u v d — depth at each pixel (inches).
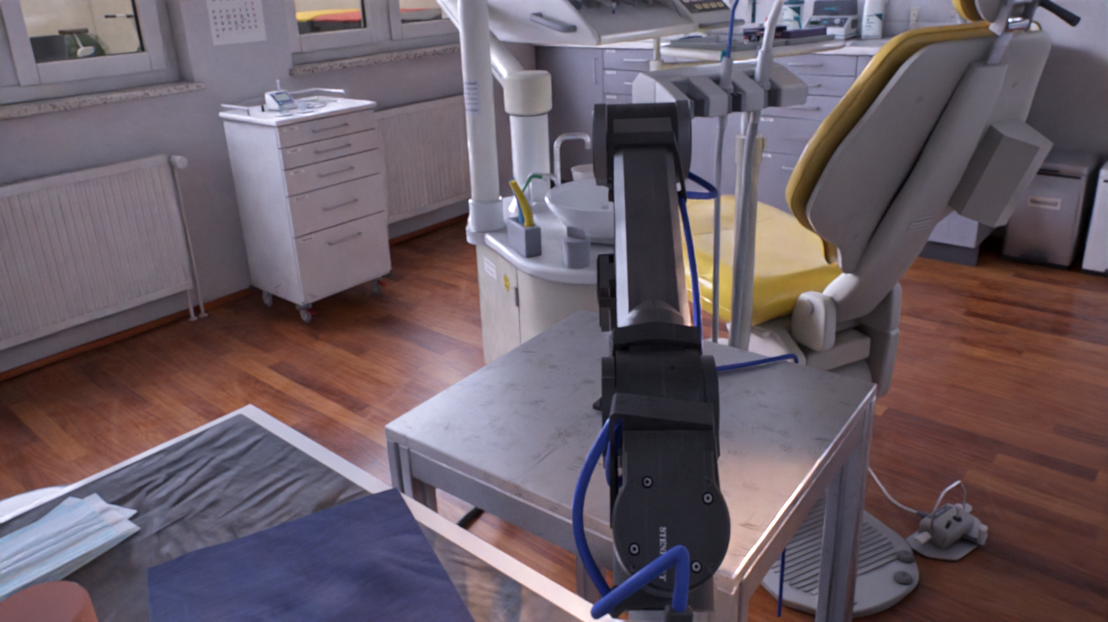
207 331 138.33
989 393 106.19
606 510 31.85
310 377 120.35
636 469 16.00
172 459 38.50
